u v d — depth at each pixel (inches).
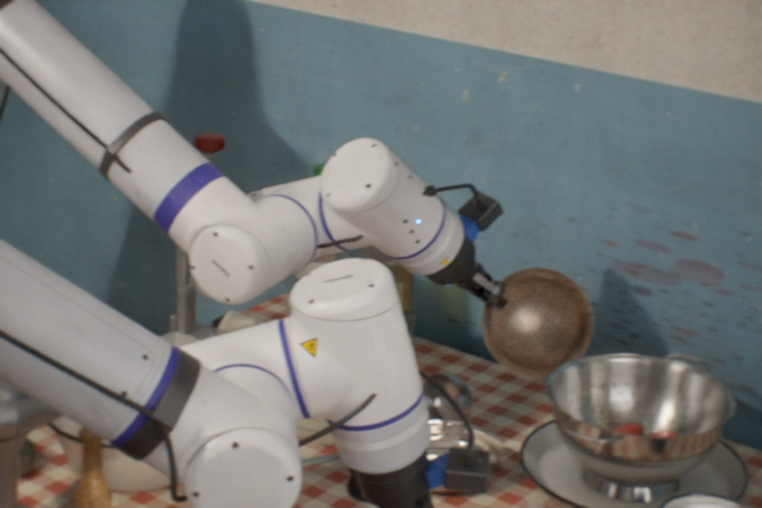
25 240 119.65
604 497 77.63
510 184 90.89
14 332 49.22
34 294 49.61
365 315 56.35
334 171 73.69
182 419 51.04
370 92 95.42
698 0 80.72
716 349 85.43
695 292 85.30
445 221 76.04
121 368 50.37
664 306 86.72
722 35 80.42
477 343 95.45
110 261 114.25
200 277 71.85
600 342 89.94
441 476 60.58
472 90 90.79
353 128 96.98
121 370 50.36
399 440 58.76
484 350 95.26
